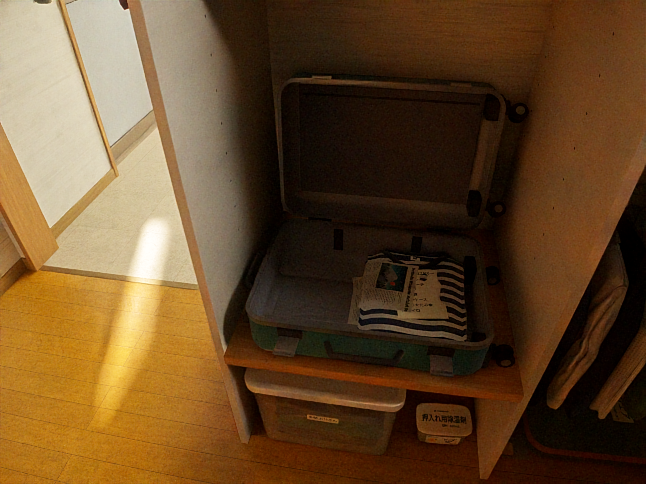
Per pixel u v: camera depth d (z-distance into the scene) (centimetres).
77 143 207.0
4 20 158.9
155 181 235.5
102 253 190.4
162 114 64.5
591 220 67.9
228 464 121.0
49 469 119.0
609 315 87.1
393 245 116.6
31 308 165.7
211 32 76.4
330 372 95.5
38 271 181.7
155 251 191.2
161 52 61.1
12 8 161.7
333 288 112.5
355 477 118.2
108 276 179.1
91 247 193.6
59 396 136.9
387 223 113.8
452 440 122.4
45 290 173.1
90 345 152.4
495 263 121.5
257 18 99.1
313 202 122.8
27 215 173.8
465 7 98.7
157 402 135.7
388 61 109.0
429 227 112.5
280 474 118.9
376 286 100.7
